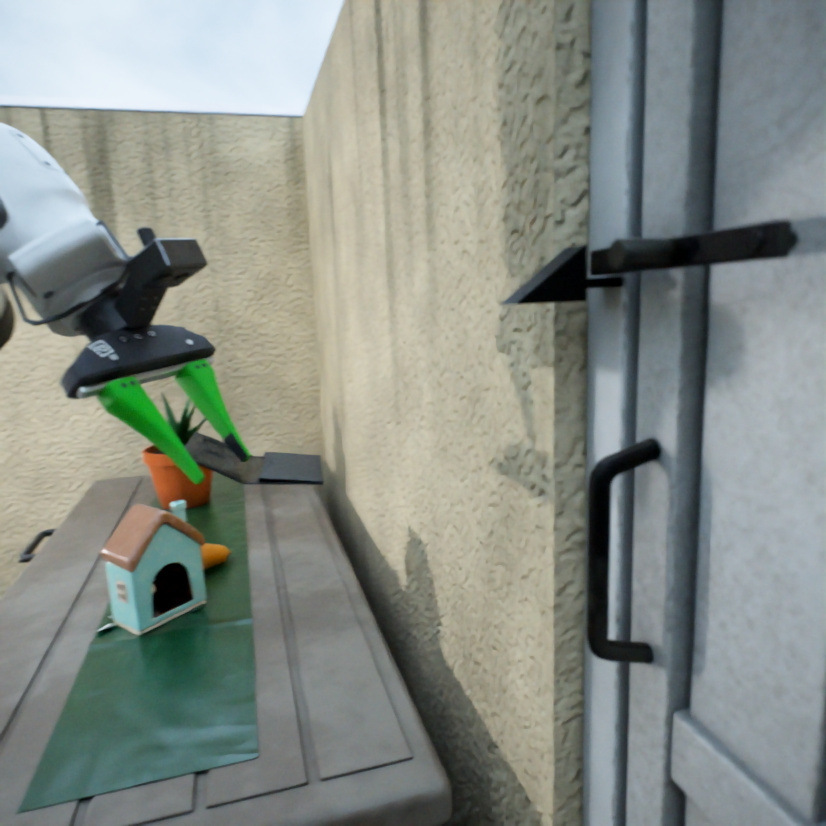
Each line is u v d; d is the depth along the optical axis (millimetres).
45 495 1595
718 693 366
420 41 650
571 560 468
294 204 1641
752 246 272
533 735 528
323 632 800
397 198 791
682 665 394
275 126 1596
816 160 275
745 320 322
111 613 874
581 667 487
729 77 317
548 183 421
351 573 982
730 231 286
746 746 348
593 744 481
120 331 495
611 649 395
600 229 410
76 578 997
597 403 432
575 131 412
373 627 814
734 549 343
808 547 297
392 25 743
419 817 539
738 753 354
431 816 542
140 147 1522
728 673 356
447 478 695
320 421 1757
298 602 884
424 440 771
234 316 1647
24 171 493
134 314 492
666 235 356
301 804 529
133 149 1518
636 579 415
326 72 1201
